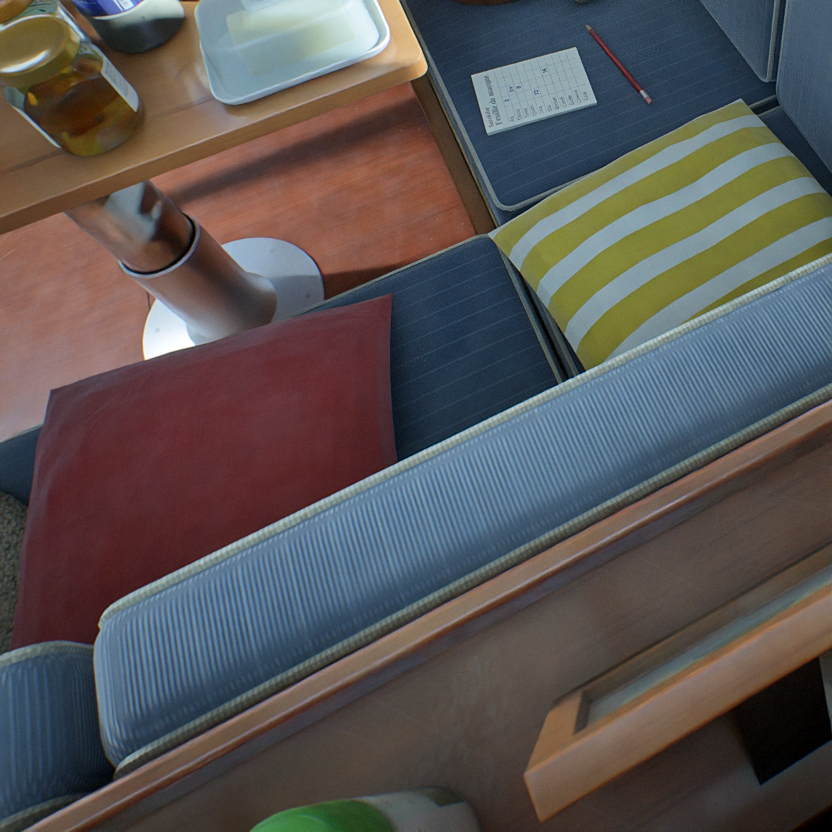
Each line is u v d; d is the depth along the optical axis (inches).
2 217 27.61
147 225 44.89
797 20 36.83
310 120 65.97
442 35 46.91
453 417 34.52
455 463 16.60
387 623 15.14
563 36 46.45
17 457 34.33
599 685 14.14
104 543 28.22
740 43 44.01
